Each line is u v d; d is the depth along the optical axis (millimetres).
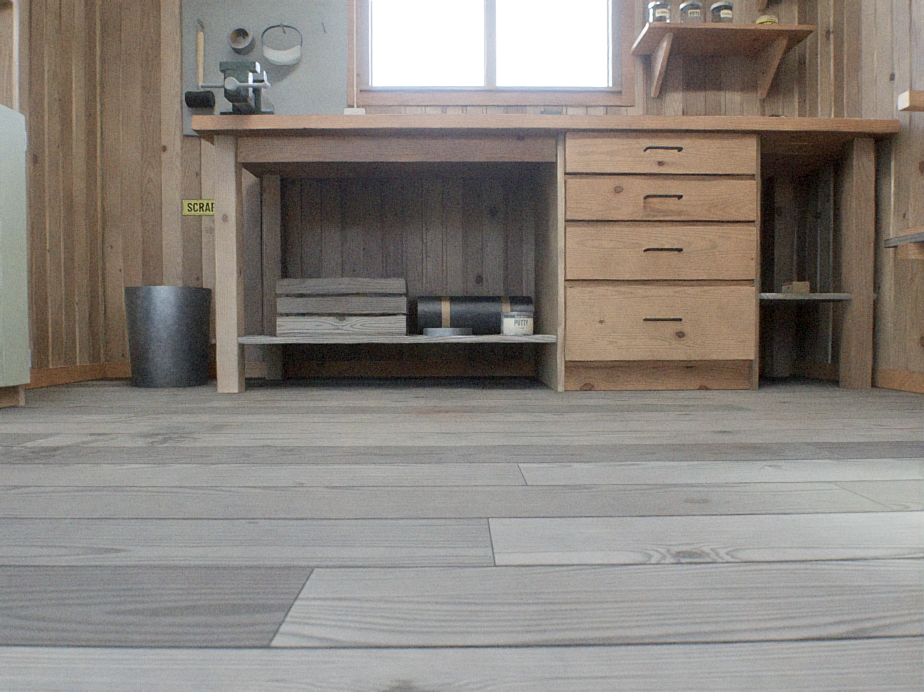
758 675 371
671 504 737
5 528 646
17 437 1190
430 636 424
